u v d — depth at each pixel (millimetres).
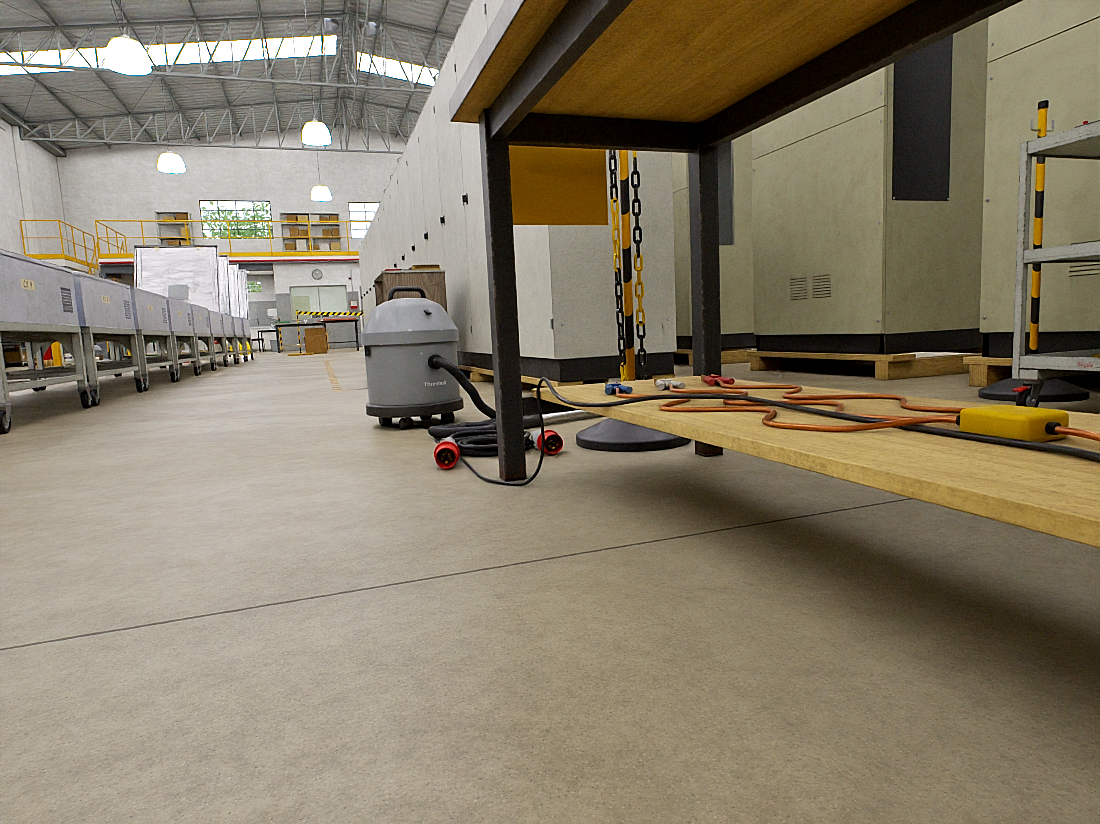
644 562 916
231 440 2266
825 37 1089
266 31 16882
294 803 473
